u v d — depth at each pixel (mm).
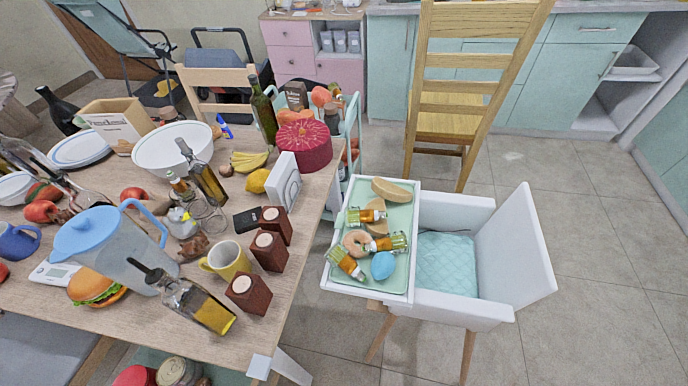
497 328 1258
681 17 1578
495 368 1160
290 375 864
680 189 1510
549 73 1706
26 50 2705
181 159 1032
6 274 748
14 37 2618
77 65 3113
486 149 2047
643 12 1410
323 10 1978
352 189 867
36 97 2813
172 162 1014
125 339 630
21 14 2646
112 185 971
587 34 1522
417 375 1161
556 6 1433
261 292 608
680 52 1554
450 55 1132
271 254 629
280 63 2223
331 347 1251
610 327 1234
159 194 843
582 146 1999
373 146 2157
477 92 1248
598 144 2001
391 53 1815
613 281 1363
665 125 1644
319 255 1561
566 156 1944
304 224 806
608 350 1178
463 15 1000
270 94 2733
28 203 873
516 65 1096
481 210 847
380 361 1203
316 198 869
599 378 1119
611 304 1295
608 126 1947
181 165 866
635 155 1879
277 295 672
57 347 898
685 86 1559
